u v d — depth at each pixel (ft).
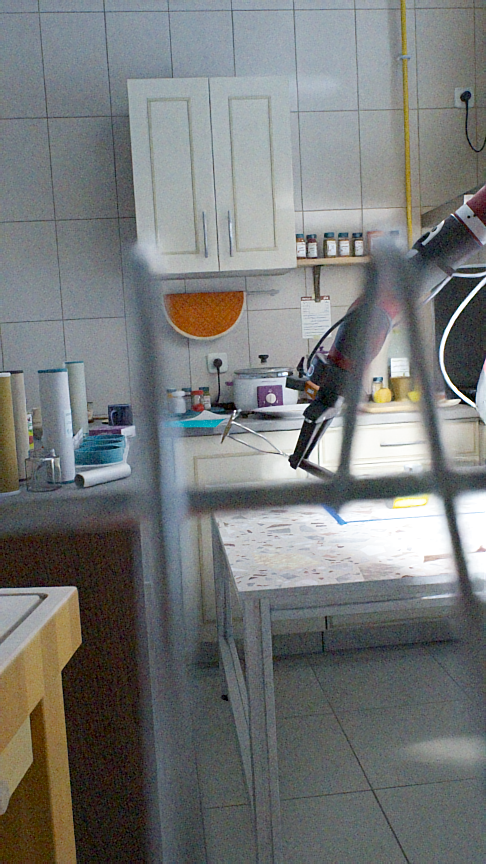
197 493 0.441
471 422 9.693
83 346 10.969
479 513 6.751
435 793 6.873
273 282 11.163
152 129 9.721
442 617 9.925
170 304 10.839
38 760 3.351
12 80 10.510
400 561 5.464
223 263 9.984
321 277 11.230
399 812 6.628
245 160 9.881
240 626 9.650
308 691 8.982
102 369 11.030
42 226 10.745
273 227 10.005
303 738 7.936
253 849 6.250
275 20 10.796
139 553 5.370
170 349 11.104
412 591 5.151
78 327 10.935
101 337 10.983
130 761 5.516
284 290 11.192
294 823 6.556
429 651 9.920
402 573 5.190
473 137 11.258
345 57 10.949
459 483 0.277
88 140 10.693
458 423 9.676
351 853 6.138
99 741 5.476
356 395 0.392
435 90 11.131
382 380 11.085
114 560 5.356
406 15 10.980
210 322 10.927
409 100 11.106
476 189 9.859
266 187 9.944
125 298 10.964
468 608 0.259
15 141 10.593
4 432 5.360
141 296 0.295
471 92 11.152
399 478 0.453
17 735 3.036
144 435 0.275
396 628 10.131
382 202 11.213
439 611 9.912
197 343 11.137
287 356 11.294
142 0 10.583
